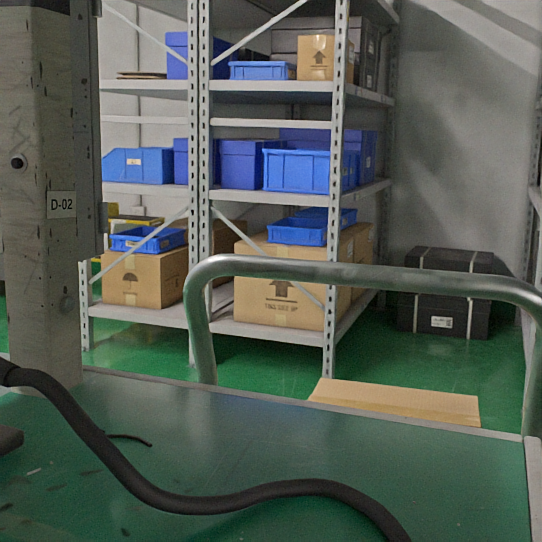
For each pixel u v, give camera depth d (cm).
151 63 377.6
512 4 313.6
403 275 62.0
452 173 335.9
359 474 37.8
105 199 403.1
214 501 32.5
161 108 380.6
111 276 276.7
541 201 242.2
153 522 32.6
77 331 49.0
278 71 236.0
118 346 282.3
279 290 251.6
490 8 316.9
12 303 46.3
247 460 39.0
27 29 42.0
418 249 327.7
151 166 261.4
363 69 271.7
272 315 254.3
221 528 32.3
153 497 31.0
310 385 245.8
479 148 329.7
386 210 343.8
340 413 45.9
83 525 32.2
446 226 341.5
